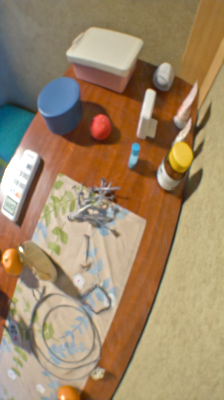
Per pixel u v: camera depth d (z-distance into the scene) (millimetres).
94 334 285
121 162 385
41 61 681
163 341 201
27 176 350
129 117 420
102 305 302
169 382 131
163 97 446
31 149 390
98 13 404
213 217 207
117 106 429
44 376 245
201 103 421
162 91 453
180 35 363
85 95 439
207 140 317
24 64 732
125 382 241
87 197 356
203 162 311
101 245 335
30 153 367
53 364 255
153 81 443
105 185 361
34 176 371
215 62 338
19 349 258
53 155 386
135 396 176
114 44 386
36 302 290
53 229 340
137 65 483
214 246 179
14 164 379
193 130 419
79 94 354
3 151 982
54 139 398
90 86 449
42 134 403
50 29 503
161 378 150
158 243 339
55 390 236
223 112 254
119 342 282
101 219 349
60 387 240
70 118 368
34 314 288
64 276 315
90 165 381
